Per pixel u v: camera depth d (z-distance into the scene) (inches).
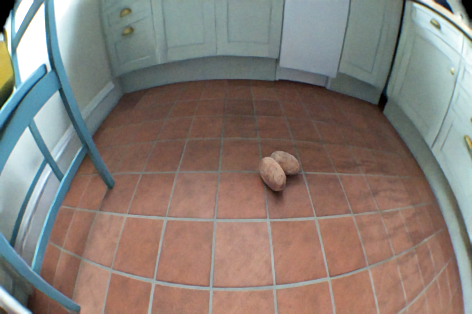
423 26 12.05
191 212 18.47
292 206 19.08
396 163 24.87
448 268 9.93
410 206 18.64
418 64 18.73
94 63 25.49
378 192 20.34
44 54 9.64
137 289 13.17
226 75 40.33
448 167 14.02
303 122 29.76
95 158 15.99
